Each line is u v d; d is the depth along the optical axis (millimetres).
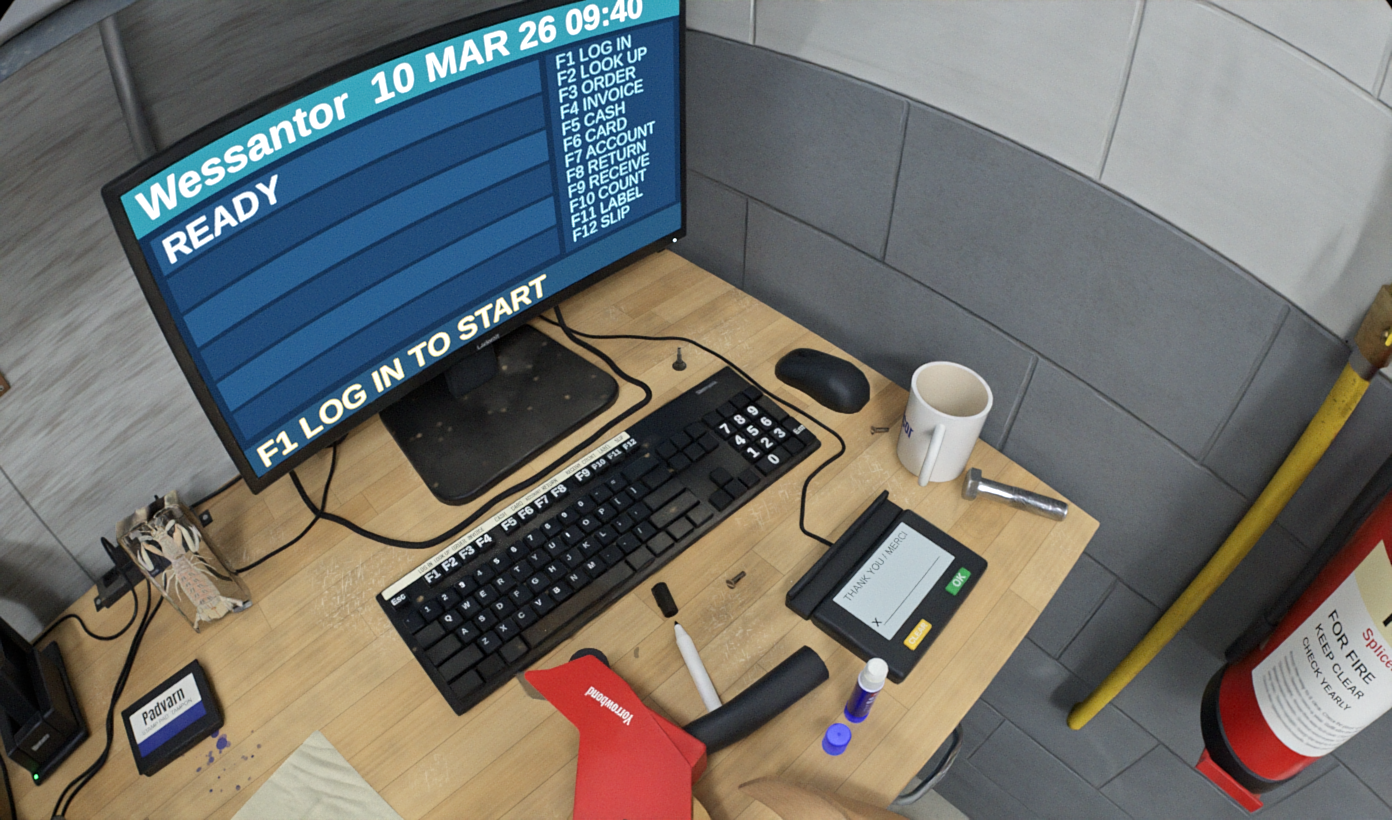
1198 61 396
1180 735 787
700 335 882
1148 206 509
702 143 866
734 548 691
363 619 636
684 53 653
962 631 634
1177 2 376
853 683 605
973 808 1299
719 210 920
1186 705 757
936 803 1362
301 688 588
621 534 676
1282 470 495
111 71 397
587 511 685
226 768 531
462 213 593
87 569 648
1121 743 886
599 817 477
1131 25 420
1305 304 435
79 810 476
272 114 410
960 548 664
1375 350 366
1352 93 305
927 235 711
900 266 763
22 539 555
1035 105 534
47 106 372
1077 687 904
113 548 613
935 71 584
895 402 814
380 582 662
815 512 718
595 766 499
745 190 864
